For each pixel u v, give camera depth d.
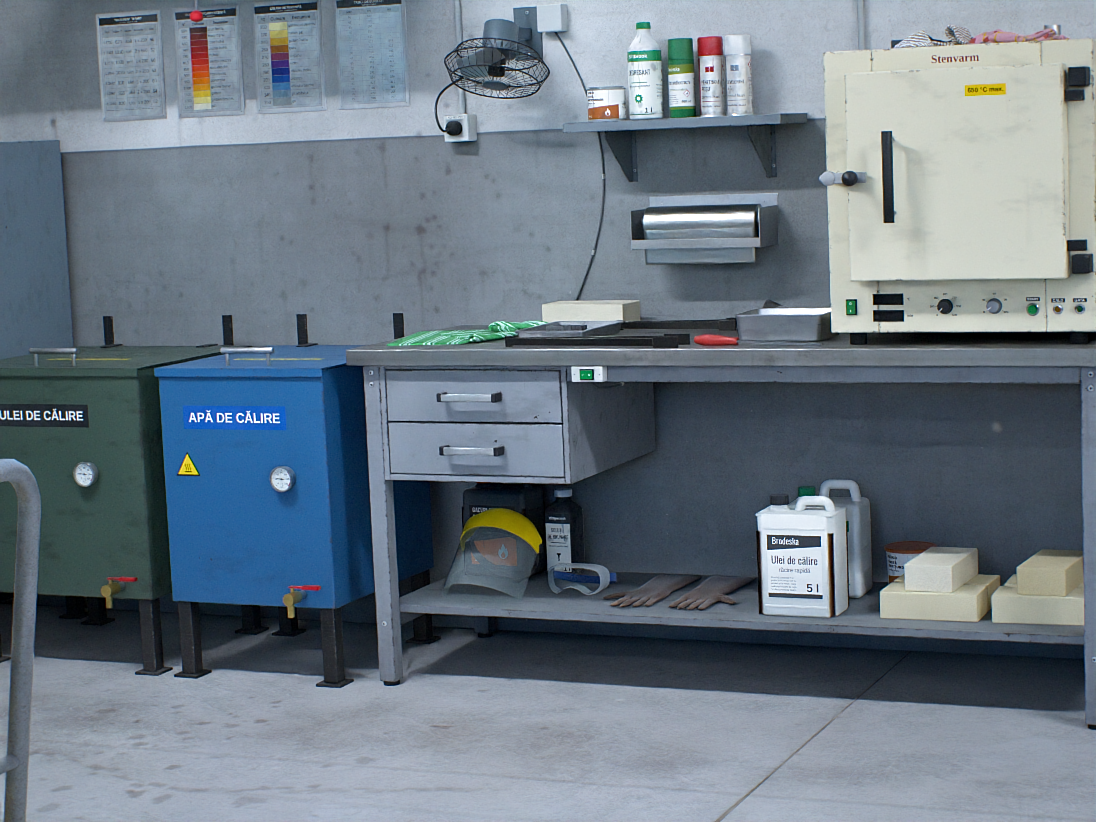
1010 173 4.908
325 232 6.366
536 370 5.455
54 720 5.515
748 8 5.801
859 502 5.570
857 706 5.325
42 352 6.012
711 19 5.843
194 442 5.808
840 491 5.865
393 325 6.205
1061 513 5.644
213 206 6.500
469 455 5.552
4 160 6.368
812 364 5.146
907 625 5.245
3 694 5.803
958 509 5.747
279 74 6.358
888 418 5.790
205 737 5.298
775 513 5.384
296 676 5.870
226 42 6.412
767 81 5.805
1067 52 4.888
